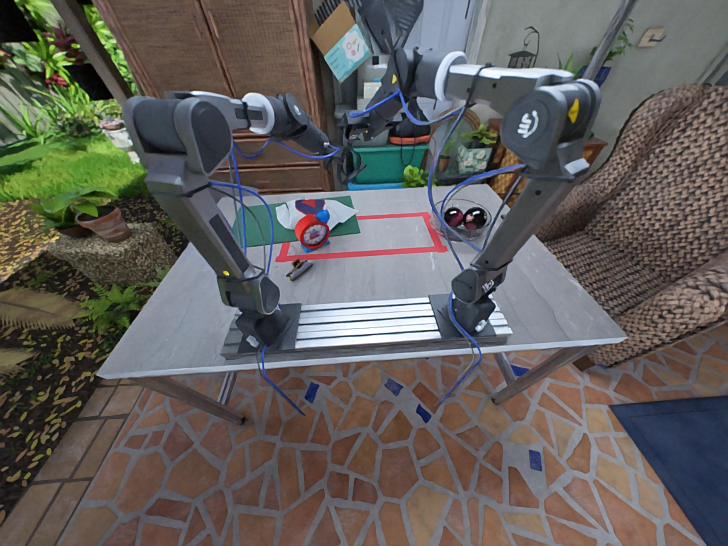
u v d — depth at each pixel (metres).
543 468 0.938
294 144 1.540
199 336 0.587
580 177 0.279
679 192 1.099
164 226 2.167
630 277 1.155
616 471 0.926
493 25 1.535
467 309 0.488
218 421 1.075
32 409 1.124
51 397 1.160
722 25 1.589
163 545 0.817
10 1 1.197
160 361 0.544
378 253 0.788
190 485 0.924
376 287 0.685
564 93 0.238
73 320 1.471
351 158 2.165
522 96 0.249
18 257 1.898
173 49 1.181
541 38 1.593
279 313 0.515
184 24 1.120
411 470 0.941
